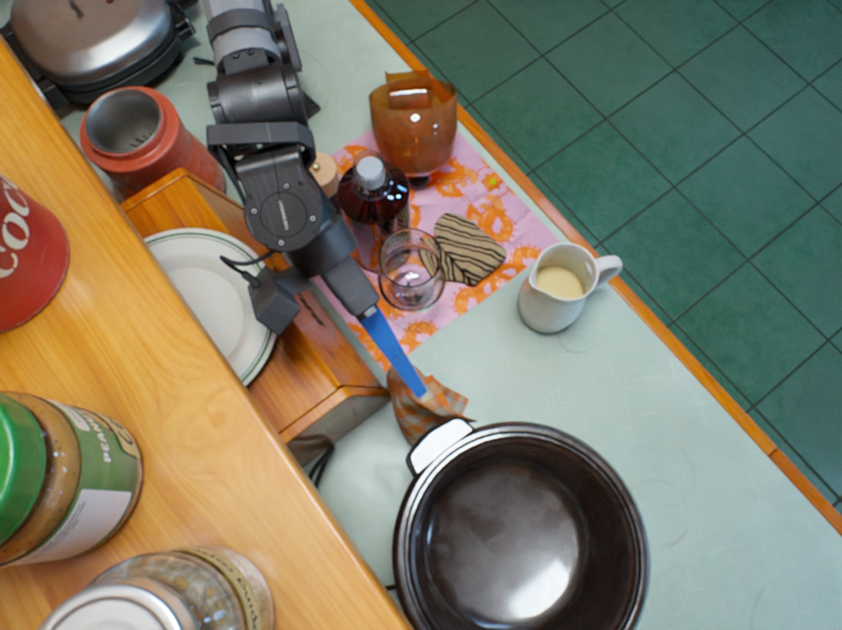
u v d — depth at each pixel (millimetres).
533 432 641
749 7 2168
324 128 969
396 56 1011
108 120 789
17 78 436
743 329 1810
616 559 644
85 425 306
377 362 854
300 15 1035
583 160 1979
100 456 306
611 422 831
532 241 910
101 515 311
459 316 876
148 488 351
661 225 1911
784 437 1716
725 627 756
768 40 2125
